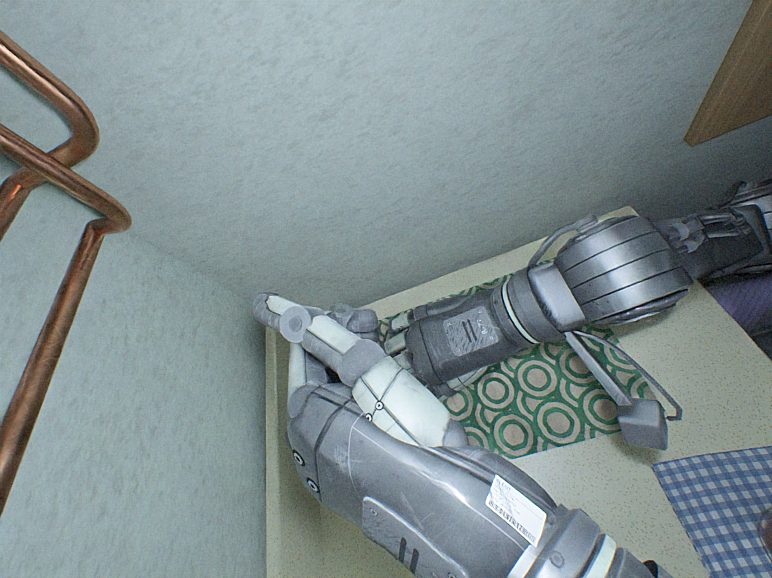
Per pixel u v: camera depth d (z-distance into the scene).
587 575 0.090
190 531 0.325
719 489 0.332
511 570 0.098
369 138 0.352
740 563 0.306
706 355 0.393
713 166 0.512
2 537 0.212
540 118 0.375
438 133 0.364
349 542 0.437
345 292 0.596
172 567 0.299
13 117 0.270
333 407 0.127
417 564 0.112
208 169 0.344
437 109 0.340
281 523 0.389
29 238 0.288
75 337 0.293
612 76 0.350
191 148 0.322
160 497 0.311
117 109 0.281
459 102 0.339
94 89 0.266
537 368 0.452
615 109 0.386
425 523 0.105
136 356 0.339
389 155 0.375
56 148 0.249
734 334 0.393
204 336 0.436
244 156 0.340
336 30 0.266
